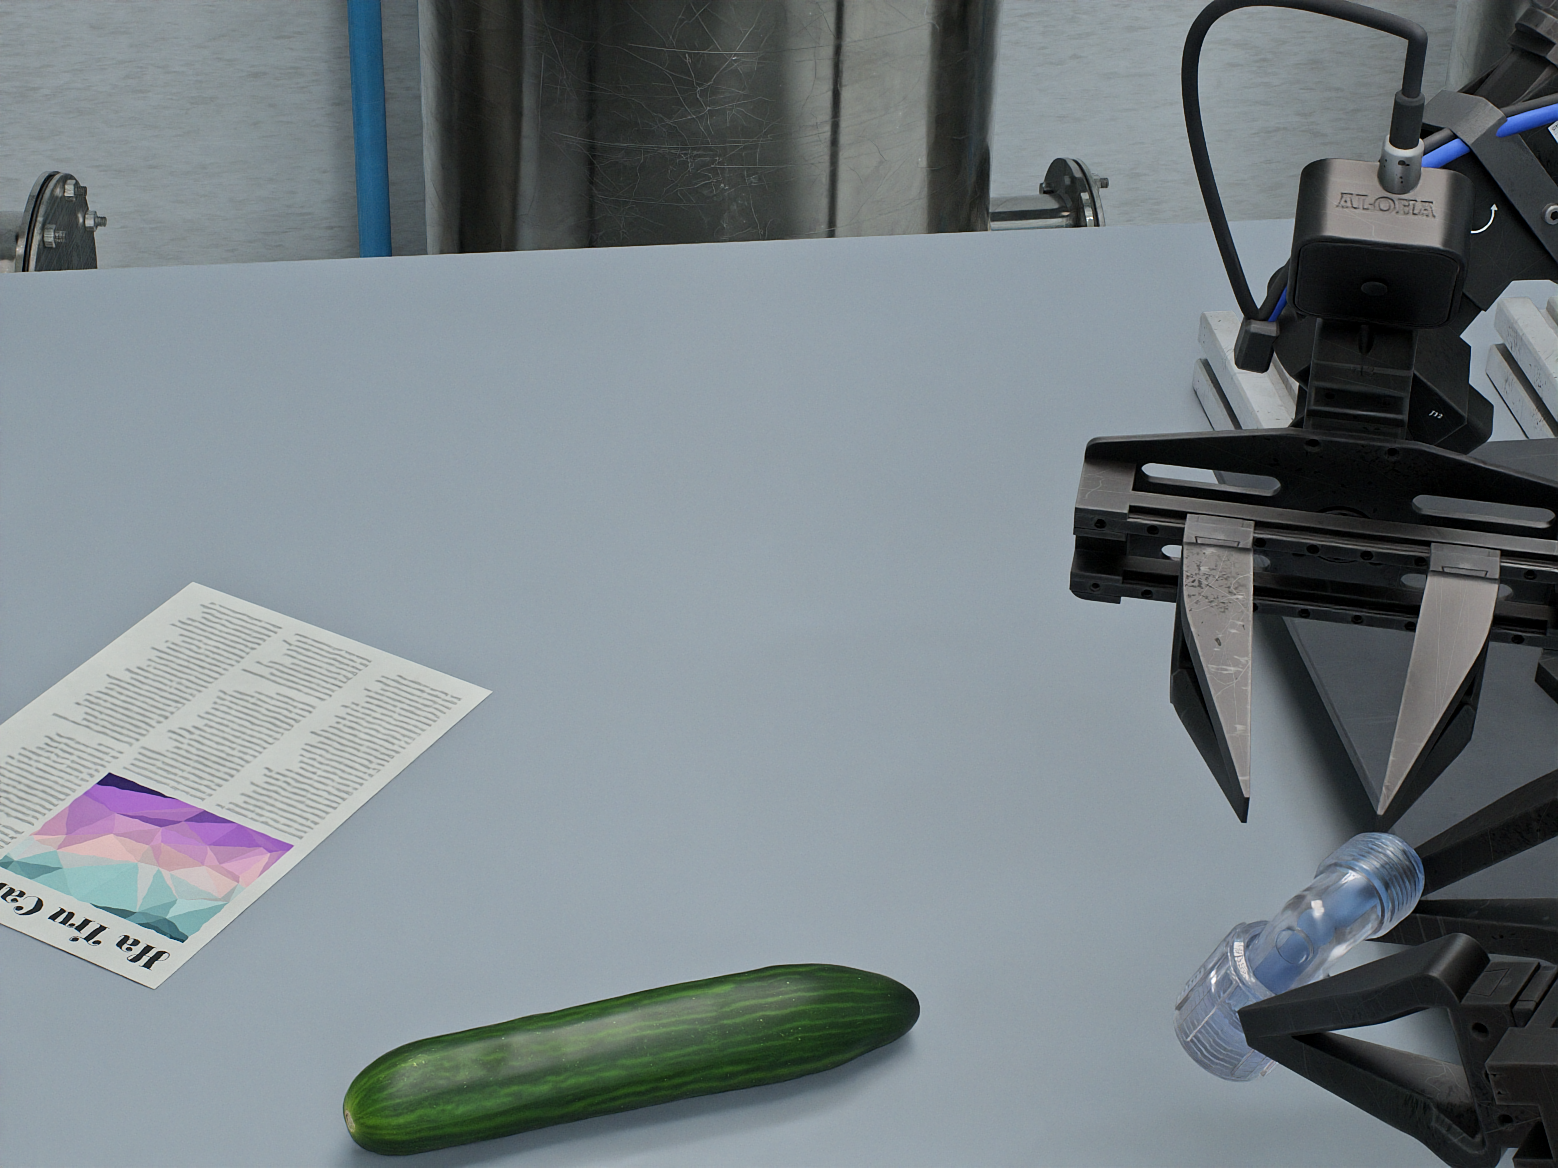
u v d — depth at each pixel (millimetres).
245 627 1315
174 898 1170
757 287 1569
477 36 2028
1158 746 1264
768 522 1392
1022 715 1279
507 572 1355
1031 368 1510
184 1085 1089
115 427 1444
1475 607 878
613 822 1215
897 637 1322
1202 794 1239
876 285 1573
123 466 1417
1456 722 893
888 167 2049
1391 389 922
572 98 2002
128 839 1198
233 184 2754
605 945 1155
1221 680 874
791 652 1311
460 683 1286
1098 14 2774
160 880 1178
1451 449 966
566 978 1140
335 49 2699
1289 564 948
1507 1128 746
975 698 1288
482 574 1353
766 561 1367
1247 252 1612
